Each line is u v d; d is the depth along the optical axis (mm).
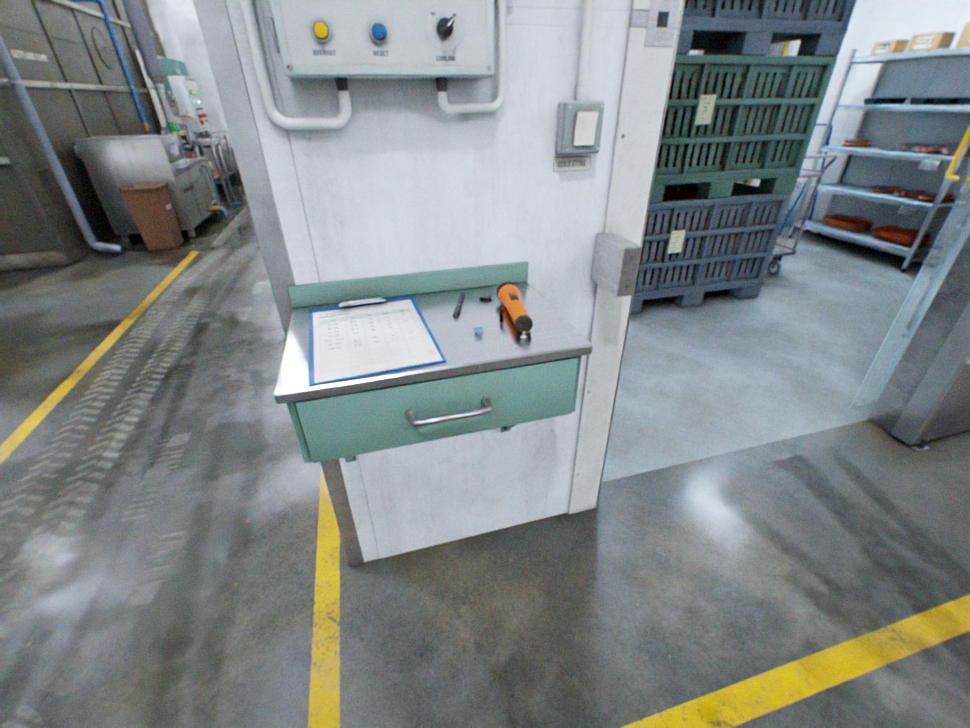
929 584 1390
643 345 2752
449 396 796
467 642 1256
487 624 1298
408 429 807
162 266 4188
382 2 703
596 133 944
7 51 3636
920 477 1778
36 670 1205
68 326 3075
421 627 1293
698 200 2830
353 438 783
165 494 1743
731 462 1863
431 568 1455
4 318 3202
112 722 1102
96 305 3391
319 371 743
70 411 2222
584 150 955
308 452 791
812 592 1371
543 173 998
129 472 1849
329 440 771
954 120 3701
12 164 3750
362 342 831
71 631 1293
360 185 907
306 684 1169
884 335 2833
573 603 1349
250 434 2053
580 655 1223
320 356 787
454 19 739
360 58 731
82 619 1323
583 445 1470
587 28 857
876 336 2822
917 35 3536
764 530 1569
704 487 1745
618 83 946
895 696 1132
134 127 5945
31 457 1934
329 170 878
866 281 3658
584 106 910
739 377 2427
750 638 1257
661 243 2948
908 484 1747
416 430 813
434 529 1491
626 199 1072
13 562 1491
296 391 704
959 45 3312
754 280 3291
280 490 1755
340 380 725
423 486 1378
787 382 2379
